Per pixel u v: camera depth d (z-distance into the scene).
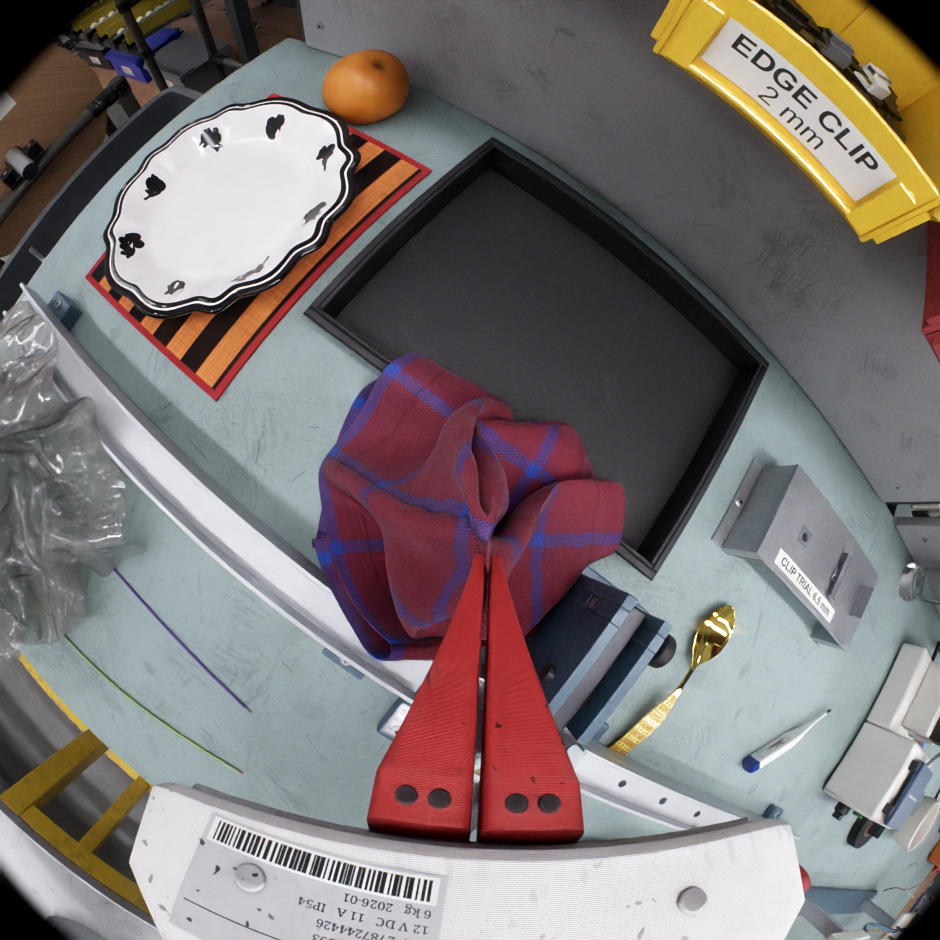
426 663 0.253
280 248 0.261
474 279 0.294
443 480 0.199
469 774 0.081
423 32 0.227
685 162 0.232
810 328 0.277
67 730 0.941
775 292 0.276
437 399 0.255
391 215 0.291
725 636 0.313
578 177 0.308
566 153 0.290
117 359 0.255
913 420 0.250
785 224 0.219
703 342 0.322
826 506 0.291
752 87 0.078
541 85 0.237
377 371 0.286
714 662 0.318
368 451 0.265
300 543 0.274
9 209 0.318
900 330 0.206
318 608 0.245
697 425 0.317
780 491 0.290
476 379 0.292
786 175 0.187
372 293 0.283
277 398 0.275
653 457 0.310
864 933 0.229
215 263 0.260
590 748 0.261
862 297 0.215
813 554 0.287
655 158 0.245
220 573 0.264
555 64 0.212
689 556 0.316
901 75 0.074
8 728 0.869
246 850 0.052
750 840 0.056
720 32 0.067
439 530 0.179
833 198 0.090
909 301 0.183
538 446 0.250
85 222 0.247
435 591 0.189
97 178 0.399
